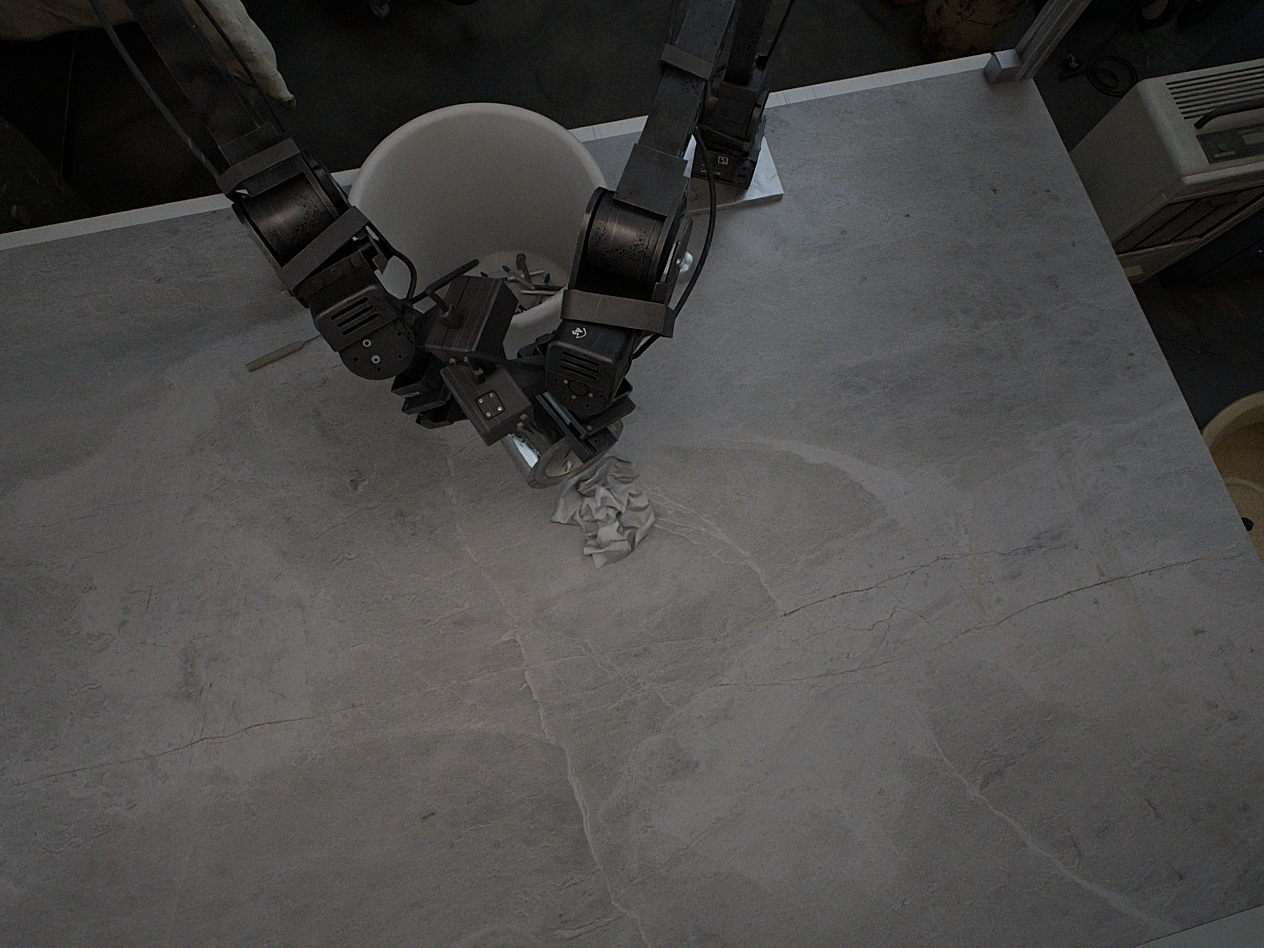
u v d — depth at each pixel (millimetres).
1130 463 996
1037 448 997
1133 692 912
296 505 940
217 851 828
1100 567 955
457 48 2024
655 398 998
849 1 2119
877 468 981
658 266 495
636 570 932
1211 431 1569
